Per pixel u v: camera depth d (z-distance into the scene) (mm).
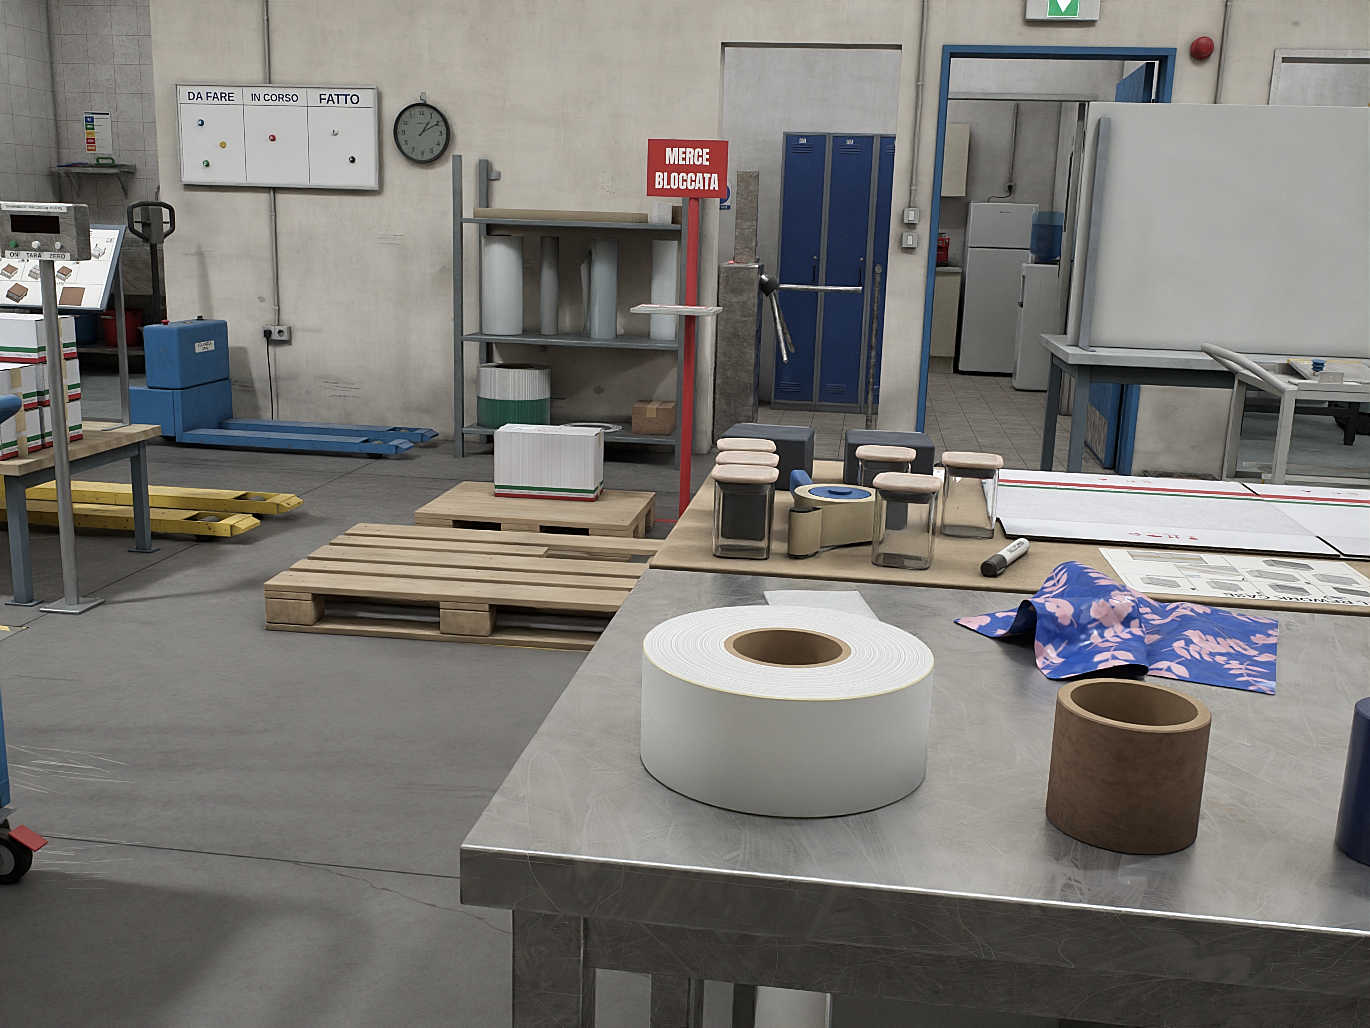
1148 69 6474
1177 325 4280
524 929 796
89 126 9556
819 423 8205
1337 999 744
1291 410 3379
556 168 6770
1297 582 1422
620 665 1090
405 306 7041
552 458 5020
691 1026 1465
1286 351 4249
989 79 8532
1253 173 4149
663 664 855
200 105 6921
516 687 3438
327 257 7044
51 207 3694
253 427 6982
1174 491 1874
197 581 4315
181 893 2355
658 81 6605
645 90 6624
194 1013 2006
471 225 6897
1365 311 4190
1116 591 1197
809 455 1862
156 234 6694
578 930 791
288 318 7149
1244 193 4165
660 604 1267
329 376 7187
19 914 2268
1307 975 714
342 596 4141
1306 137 4105
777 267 8538
